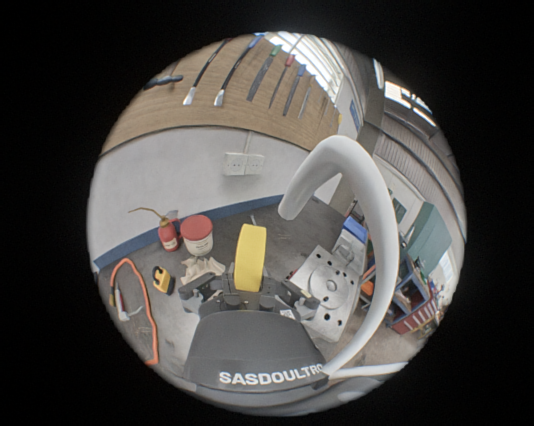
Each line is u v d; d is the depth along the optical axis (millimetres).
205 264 300
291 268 422
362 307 1074
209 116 185
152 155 142
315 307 88
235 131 312
